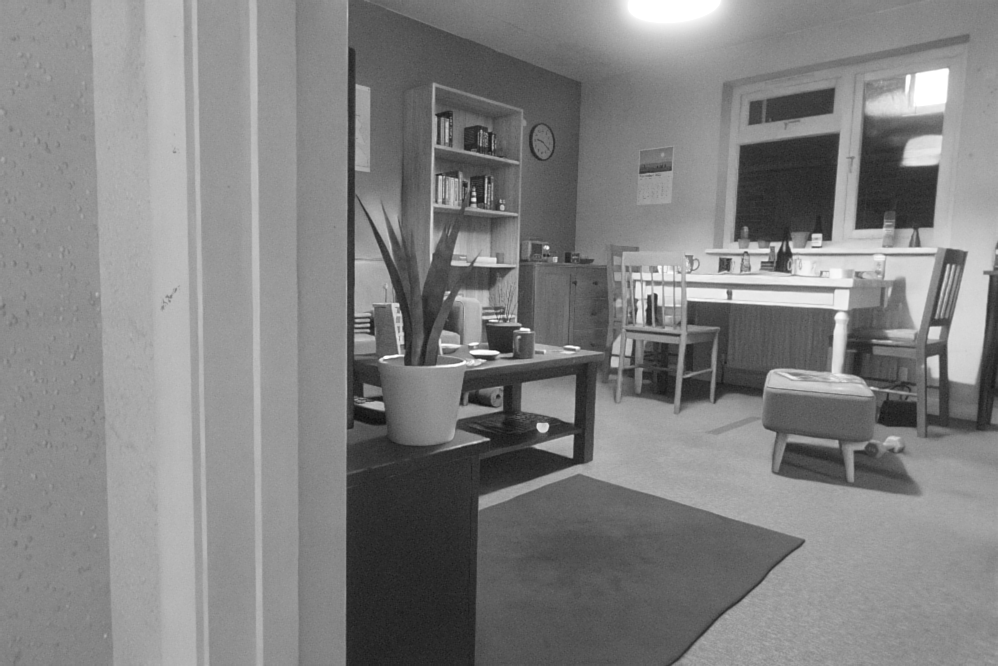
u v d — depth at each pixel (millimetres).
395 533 919
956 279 3200
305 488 535
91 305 648
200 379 472
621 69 4900
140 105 536
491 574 1558
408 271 956
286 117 483
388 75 3905
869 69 3898
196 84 450
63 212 624
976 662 1262
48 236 617
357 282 3516
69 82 619
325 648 564
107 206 620
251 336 491
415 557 950
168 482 489
